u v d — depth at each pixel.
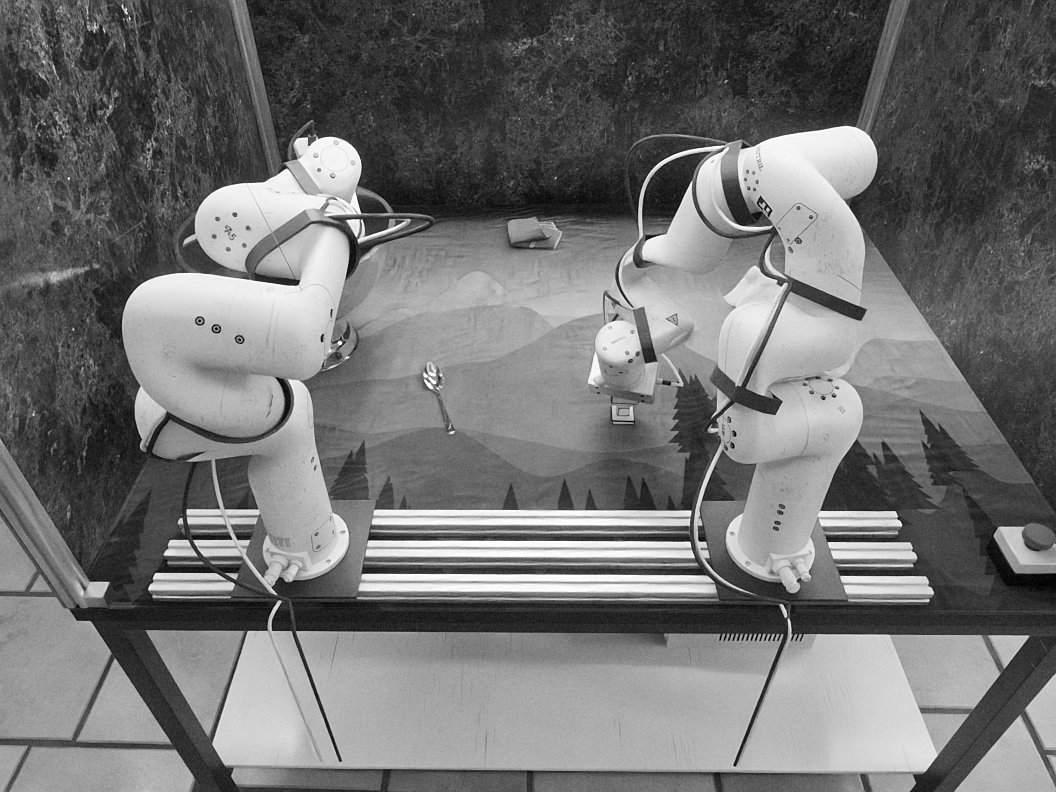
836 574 1.097
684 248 1.037
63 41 1.103
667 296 1.179
